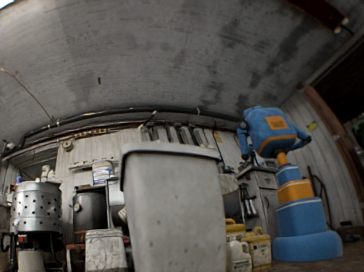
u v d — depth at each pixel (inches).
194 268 12.42
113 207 44.39
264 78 25.74
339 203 21.00
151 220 12.47
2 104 39.10
